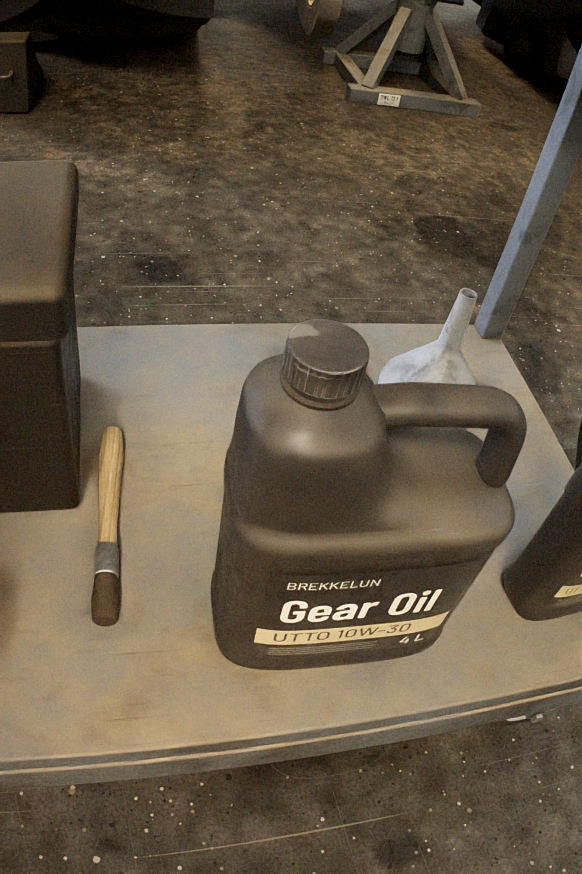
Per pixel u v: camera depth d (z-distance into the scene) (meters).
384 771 0.692
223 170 1.487
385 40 1.852
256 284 1.215
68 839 0.594
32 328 0.443
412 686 0.551
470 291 0.689
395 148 1.717
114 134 1.542
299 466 0.366
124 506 0.623
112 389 0.717
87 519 0.607
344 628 0.494
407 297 1.264
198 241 1.280
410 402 0.392
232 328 0.812
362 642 0.519
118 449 0.641
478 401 0.404
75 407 0.612
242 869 0.605
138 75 1.822
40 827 0.597
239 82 1.878
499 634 0.595
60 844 0.590
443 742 0.723
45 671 0.508
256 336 0.809
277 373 0.383
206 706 0.513
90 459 0.652
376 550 0.419
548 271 1.426
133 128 1.576
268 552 0.410
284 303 1.191
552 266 1.444
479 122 1.971
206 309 1.147
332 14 1.156
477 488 0.455
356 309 1.213
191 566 0.594
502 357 0.860
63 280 0.441
